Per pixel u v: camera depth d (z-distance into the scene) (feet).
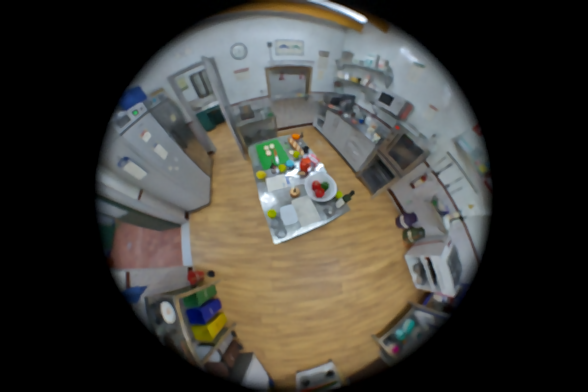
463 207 1.750
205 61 1.750
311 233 5.220
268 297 3.748
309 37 2.874
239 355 1.864
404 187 4.931
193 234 4.893
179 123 3.482
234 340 2.356
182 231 4.895
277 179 3.211
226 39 1.969
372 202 5.990
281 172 3.340
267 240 5.035
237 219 5.475
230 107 5.548
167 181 2.941
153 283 1.618
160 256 3.885
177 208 4.520
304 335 2.793
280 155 3.638
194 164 4.702
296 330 2.940
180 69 2.088
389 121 4.303
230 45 2.327
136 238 3.984
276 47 3.168
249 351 2.155
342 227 5.335
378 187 5.924
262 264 4.488
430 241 3.289
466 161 1.376
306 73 5.409
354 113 5.320
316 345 2.468
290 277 4.241
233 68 3.513
